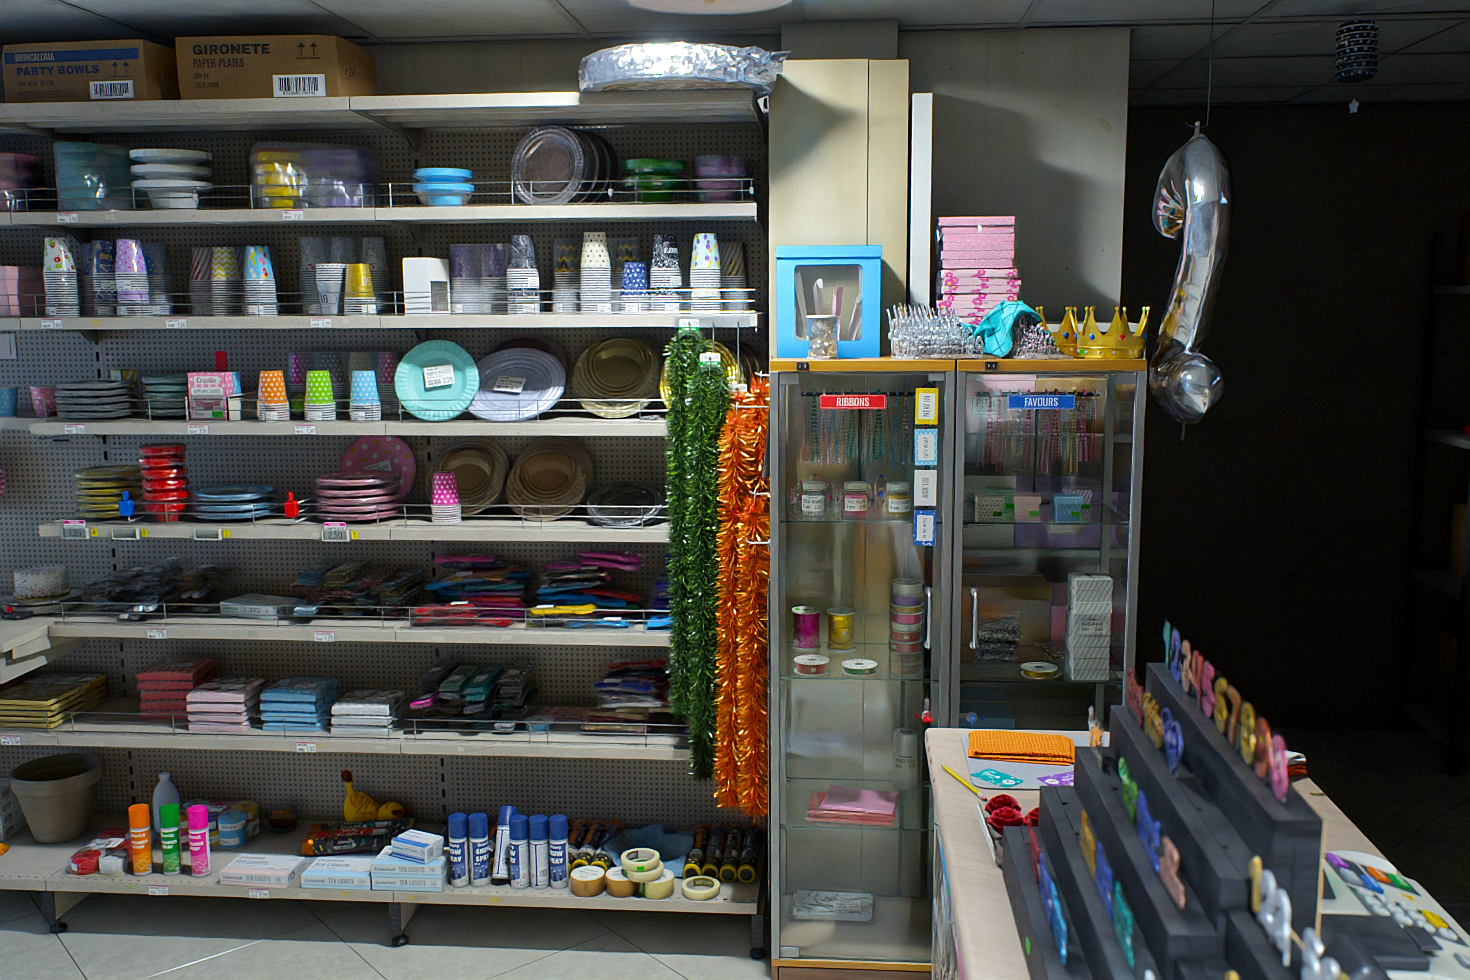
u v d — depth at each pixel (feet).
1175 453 17.019
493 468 12.137
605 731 12.000
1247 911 4.393
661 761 12.754
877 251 9.880
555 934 11.899
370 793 13.061
